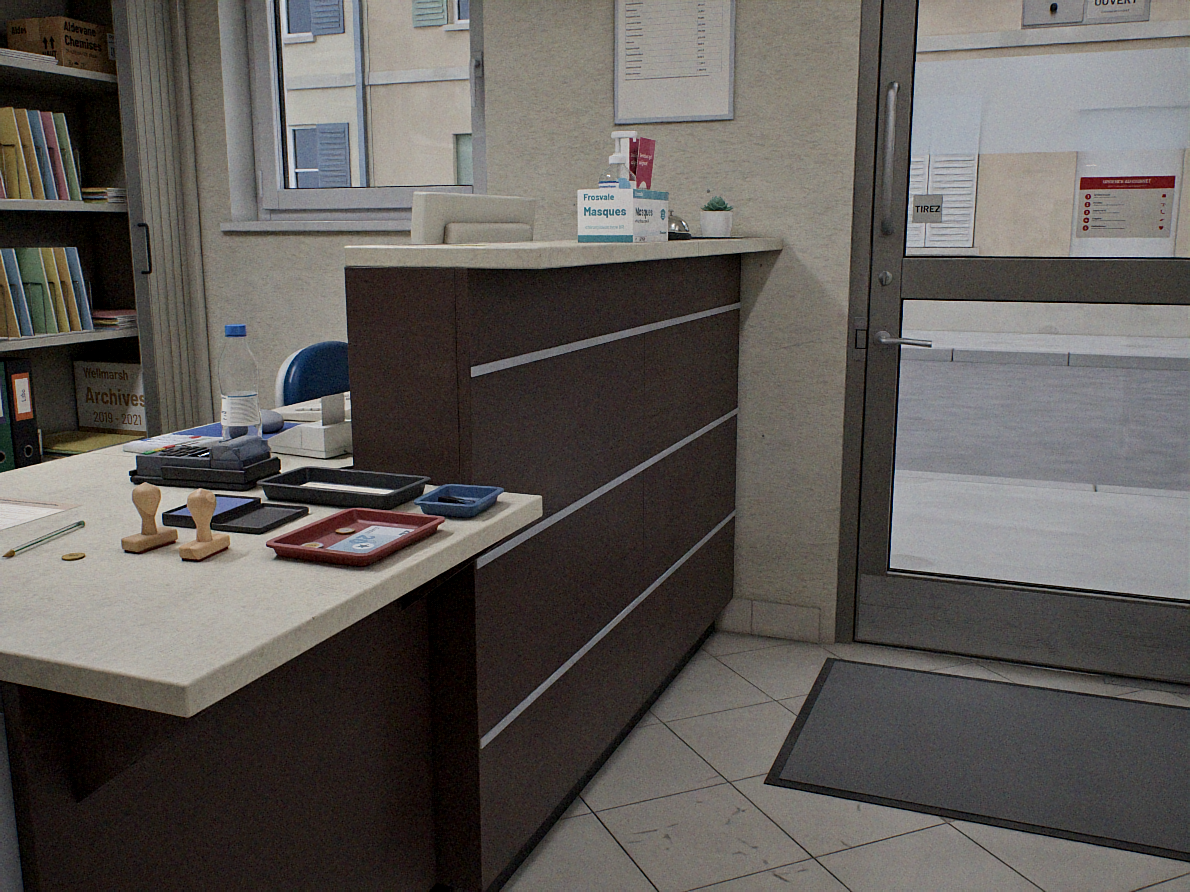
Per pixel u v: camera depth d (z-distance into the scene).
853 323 2.827
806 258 2.822
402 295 1.559
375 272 1.568
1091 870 1.930
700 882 1.898
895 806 2.140
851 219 2.763
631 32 2.873
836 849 1.998
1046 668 2.812
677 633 2.580
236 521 1.388
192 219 3.474
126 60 3.183
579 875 1.920
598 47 2.926
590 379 1.962
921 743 2.396
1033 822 2.076
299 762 1.368
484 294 1.565
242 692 1.257
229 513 1.393
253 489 1.572
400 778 1.600
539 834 2.020
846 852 1.988
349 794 1.478
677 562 2.527
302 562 1.225
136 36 3.217
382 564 1.217
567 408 1.874
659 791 2.206
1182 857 1.964
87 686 0.939
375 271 1.568
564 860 1.965
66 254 3.177
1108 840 2.019
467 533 1.341
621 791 2.206
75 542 1.307
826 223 2.788
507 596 1.706
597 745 2.128
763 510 2.986
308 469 1.601
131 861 1.114
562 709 1.948
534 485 1.770
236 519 1.397
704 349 2.624
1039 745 2.386
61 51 3.138
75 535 1.337
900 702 2.604
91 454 1.822
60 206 3.078
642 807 2.145
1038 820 2.083
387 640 1.540
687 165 2.894
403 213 3.375
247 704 1.267
